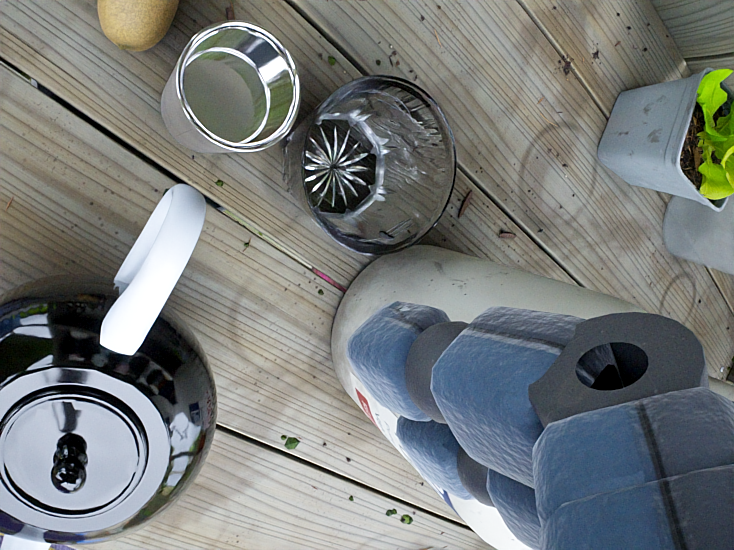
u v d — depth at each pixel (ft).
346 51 0.999
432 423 0.263
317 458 1.193
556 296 0.729
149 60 0.846
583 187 1.369
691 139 1.164
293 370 1.109
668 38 1.397
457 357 0.189
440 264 0.966
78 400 0.580
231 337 1.028
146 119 0.867
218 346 1.020
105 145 0.848
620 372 0.184
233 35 0.630
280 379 1.100
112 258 0.895
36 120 0.787
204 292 0.982
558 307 0.695
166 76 0.865
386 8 1.009
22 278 0.835
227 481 1.103
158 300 0.576
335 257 1.089
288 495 1.182
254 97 0.749
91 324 0.600
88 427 0.590
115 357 0.604
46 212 0.830
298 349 1.102
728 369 2.017
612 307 0.694
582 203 1.382
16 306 0.581
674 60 1.428
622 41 1.313
